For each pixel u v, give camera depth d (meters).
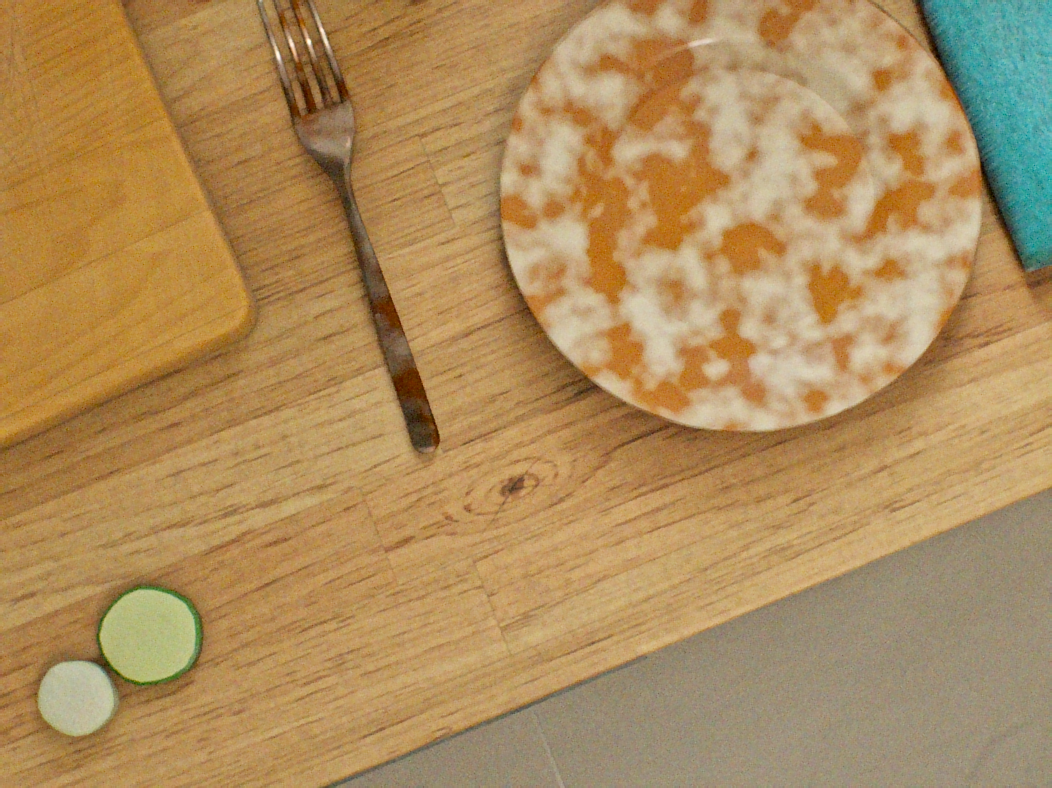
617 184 0.687
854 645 1.564
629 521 0.675
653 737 1.558
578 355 0.665
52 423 0.678
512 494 0.678
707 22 0.685
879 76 0.680
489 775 1.558
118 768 0.668
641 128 0.689
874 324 0.667
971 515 0.672
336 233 0.694
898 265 0.671
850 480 0.675
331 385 0.686
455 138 0.698
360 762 0.666
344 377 0.686
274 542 0.678
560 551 0.675
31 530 0.681
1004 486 0.673
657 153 0.688
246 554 0.678
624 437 0.680
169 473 0.683
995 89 0.675
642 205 0.685
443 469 0.680
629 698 1.563
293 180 0.697
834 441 0.677
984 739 1.550
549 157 0.679
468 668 0.670
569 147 0.680
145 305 0.669
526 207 0.675
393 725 0.668
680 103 0.690
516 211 0.674
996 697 1.555
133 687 0.672
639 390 0.663
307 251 0.693
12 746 0.670
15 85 0.682
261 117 0.701
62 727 0.661
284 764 0.667
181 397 0.687
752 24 0.685
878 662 1.562
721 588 0.671
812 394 0.662
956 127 0.673
